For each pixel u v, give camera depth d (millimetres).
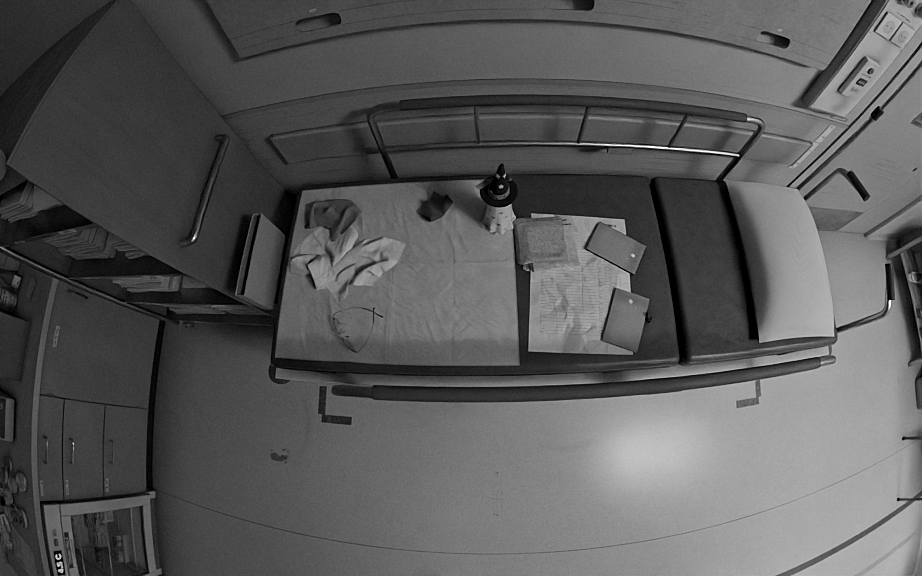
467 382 1051
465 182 1171
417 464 1562
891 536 992
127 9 513
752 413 1492
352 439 1615
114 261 985
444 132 1181
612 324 980
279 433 1636
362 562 1403
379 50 880
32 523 640
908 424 1250
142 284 1244
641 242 1063
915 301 1390
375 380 1069
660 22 706
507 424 1599
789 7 550
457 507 1483
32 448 769
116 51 526
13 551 556
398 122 1133
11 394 848
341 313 1052
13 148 322
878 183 1191
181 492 1524
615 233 1070
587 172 1417
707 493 1389
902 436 1236
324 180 1472
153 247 748
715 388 1561
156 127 717
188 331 1851
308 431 1635
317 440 1619
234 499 1518
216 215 1009
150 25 645
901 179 1099
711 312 973
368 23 755
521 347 986
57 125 418
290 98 1020
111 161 587
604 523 1403
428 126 1152
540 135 1186
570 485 1481
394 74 966
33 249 822
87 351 1223
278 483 1548
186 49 760
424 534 1445
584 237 1081
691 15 666
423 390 698
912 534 921
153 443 1624
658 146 1087
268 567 1387
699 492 1397
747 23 639
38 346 919
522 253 1062
